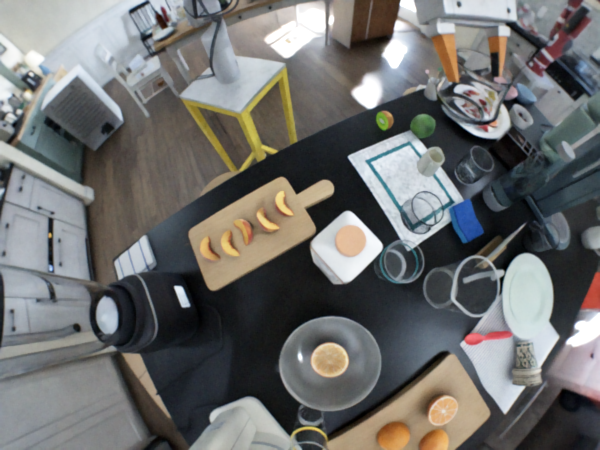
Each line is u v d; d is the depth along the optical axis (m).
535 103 1.196
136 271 0.443
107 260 1.389
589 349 0.722
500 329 0.385
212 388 0.371
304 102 1.825
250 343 0.408
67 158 1.482
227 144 1.696
